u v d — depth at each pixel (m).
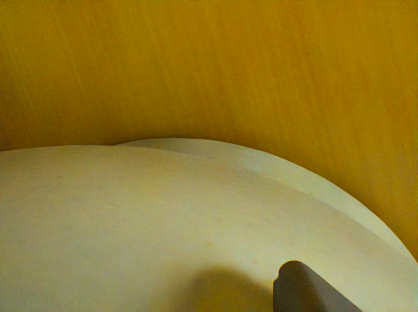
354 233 0.124
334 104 0.166
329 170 0.173
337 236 0.117
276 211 0.116
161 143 0.171
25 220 0.099
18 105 0.183
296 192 0.134
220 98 0.171
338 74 0.163
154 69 0.172
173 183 0.114
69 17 0.171
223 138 0.175
